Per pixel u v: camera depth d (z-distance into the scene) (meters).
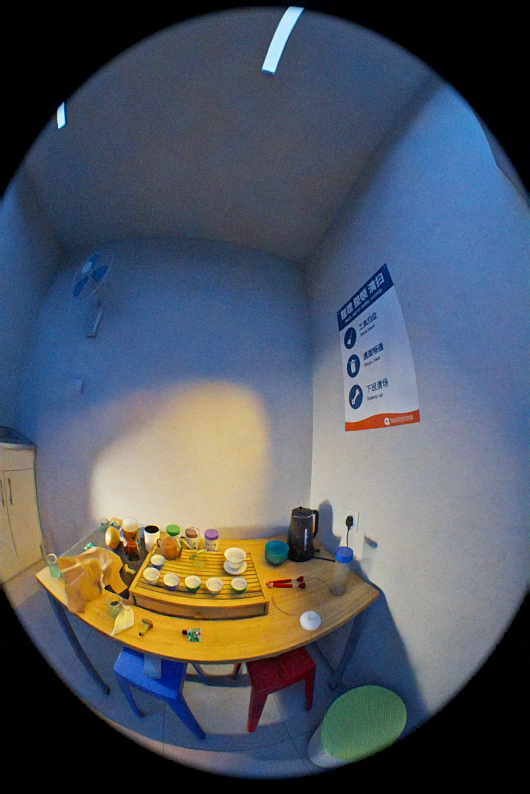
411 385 0.436
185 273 1.022
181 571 0.424
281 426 1.044
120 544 0.440
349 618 0.288
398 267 0.461
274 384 1.079
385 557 0.395
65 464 0.511
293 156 0.561
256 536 0.870
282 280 1.269
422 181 0.217
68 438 0.556
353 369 0.762
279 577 0.539
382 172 0.394
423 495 0.328
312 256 1.250
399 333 0.490
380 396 0.582
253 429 0.988
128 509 0.658
